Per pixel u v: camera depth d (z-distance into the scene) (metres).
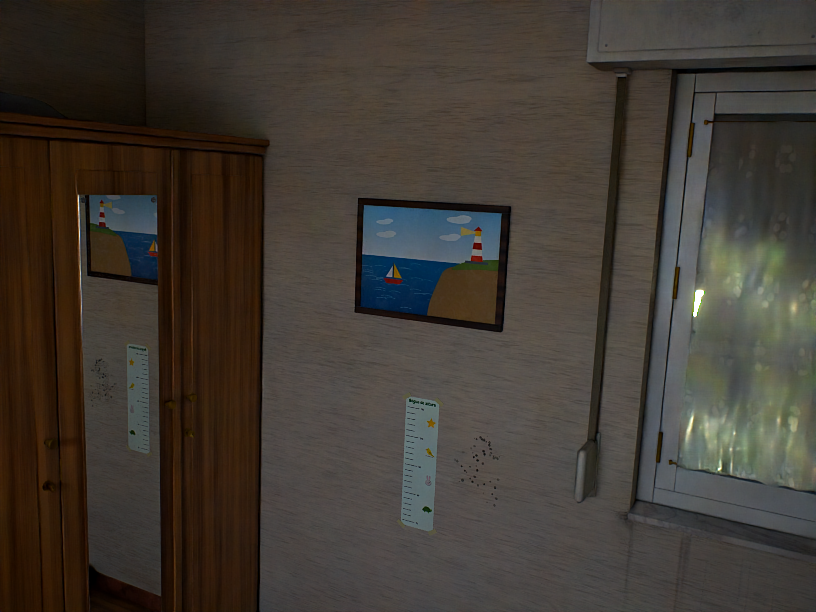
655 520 2.137
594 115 2.106
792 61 1.806
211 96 2.722
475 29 2.234
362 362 2.564
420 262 2.395
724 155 1.995
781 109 1.958
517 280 2.271
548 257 2.217
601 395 2.195
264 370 2.766
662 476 2.217
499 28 2.200
